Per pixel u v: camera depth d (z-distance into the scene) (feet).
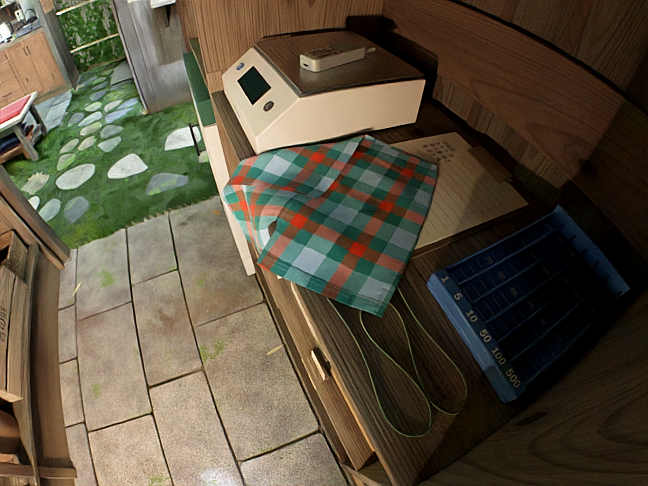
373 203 1.463
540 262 1.247
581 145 1.216
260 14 1.835
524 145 1.631
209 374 3.744
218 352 3.926
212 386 3.655
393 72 1.622
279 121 1.500
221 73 2.066
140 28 5.676
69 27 8.396
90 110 7.832
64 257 4.548
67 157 6.429
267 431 3.371
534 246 1.322
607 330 1.041
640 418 0.320
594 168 1.191
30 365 2.928
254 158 1.578
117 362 3.720
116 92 8.420
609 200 1.164
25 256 3.644
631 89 0.918
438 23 1.726
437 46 1.834
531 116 1.430
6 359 2.691
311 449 3.267
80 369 3.590
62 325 3.947
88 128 7.189
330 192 1.505
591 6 0.907
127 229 5.159
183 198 5.514
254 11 1.801
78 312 4.102
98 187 5.741
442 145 1.785
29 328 3.102
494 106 1.637
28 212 3.617
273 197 1.457
